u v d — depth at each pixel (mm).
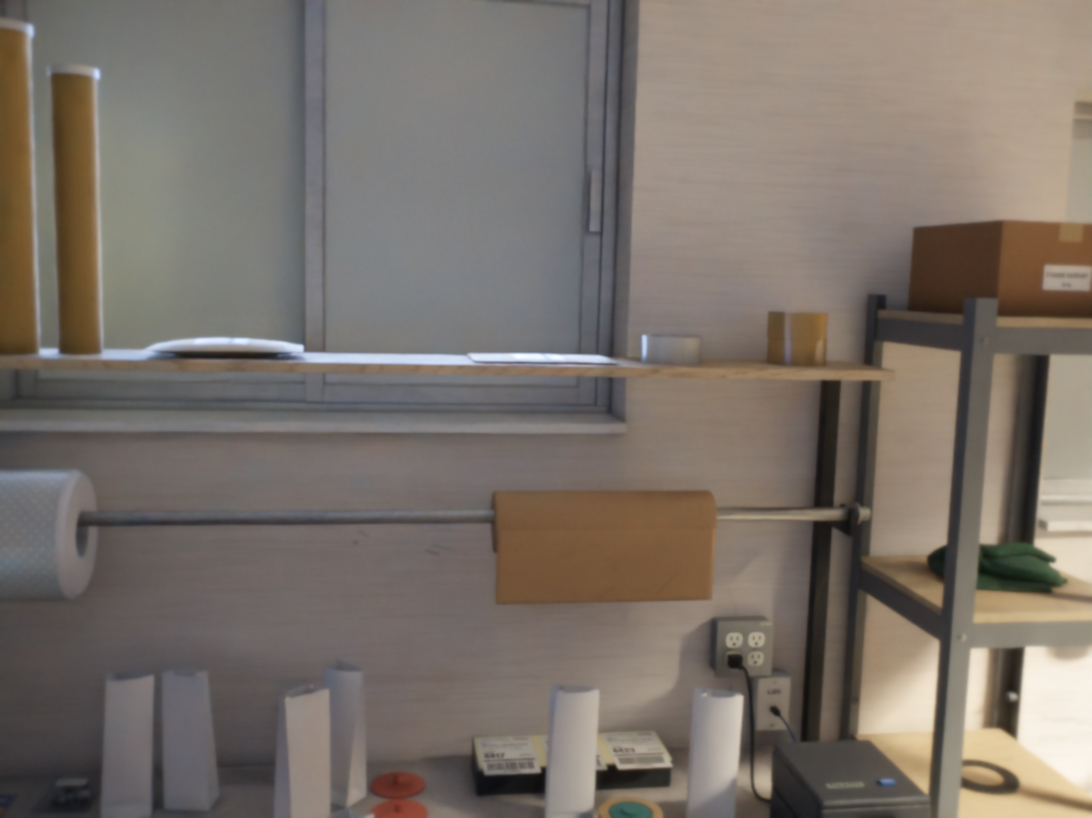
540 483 2077
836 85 2066
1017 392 2205
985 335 1736
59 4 2004
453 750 2118
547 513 1880
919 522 2208
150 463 1961
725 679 2187
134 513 1811
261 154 2092
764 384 2120
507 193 2141
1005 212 2151
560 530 1884
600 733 2097
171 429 1930
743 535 2153
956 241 1903
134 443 1953
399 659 2079
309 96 2054
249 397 2139
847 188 2095
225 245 2103
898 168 2106
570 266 2179
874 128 2088
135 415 1991
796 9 2035
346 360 1788
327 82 2063
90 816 1846
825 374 1872
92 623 1982
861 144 2088
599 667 2143
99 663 1993
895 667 2242
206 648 2019
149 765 1847
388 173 2102
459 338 2163
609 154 2151
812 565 2139
